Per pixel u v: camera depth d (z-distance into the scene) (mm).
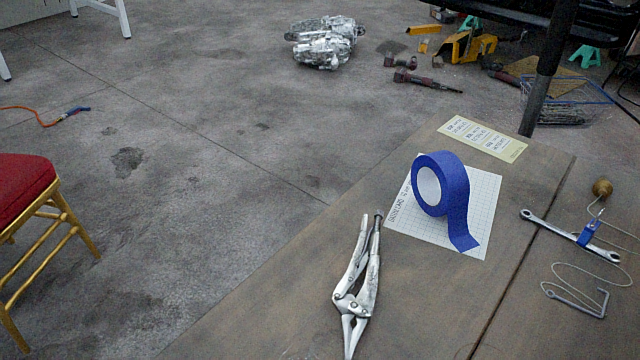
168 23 3724
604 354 483
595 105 2798
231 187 2040
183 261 1685
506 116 2639
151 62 3094
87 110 2535
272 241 1782
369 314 501
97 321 1464
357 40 3522
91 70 2975
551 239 625
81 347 1386
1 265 1632
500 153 790
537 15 2578
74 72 2946
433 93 2840
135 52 3227
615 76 3175
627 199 700
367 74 3030
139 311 1502
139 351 1386
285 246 601
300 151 2283
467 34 3283
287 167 2172
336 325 506
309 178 2109
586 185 726
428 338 496
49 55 3163
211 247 1746
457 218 615
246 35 3540
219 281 1616
